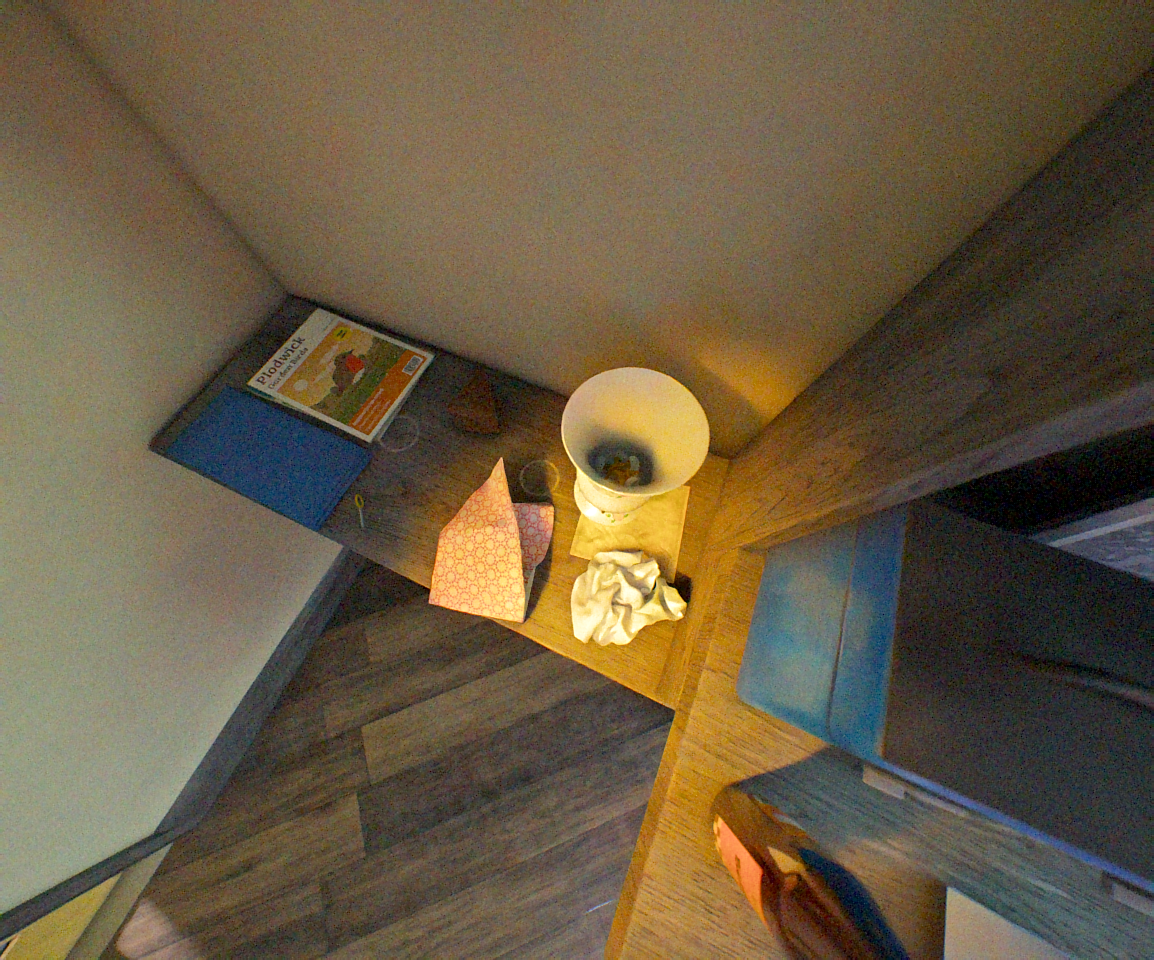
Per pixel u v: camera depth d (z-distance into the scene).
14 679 0.643
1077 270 0.178
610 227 0.381
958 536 0.254
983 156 0.237
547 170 0.357
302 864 1.152
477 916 1.104
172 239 0.608
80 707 0.756
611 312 0.479
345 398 0.685
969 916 0.308
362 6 0.305
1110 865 0.194
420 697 1.312
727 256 0.357
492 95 0.322
